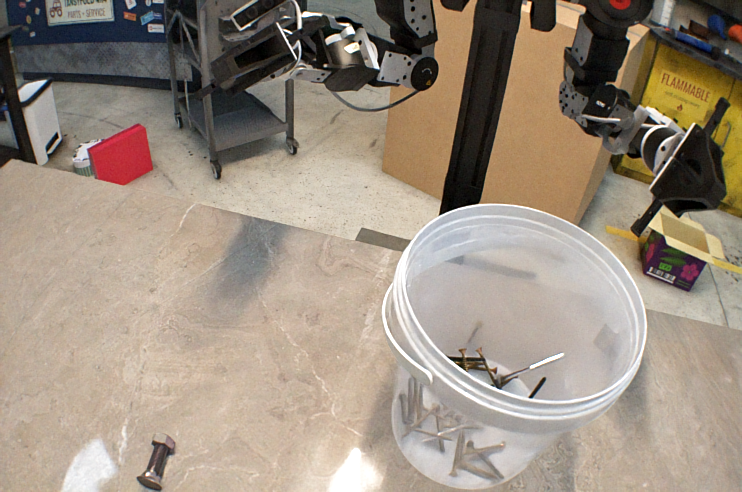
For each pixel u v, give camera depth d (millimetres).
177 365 484
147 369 474
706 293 1708
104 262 594
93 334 499
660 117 439
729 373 492
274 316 552
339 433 442
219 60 453
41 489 335
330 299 579
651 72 1971
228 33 1708
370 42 625
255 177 2123
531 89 1537
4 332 475
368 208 1996
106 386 448
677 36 1792
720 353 521
